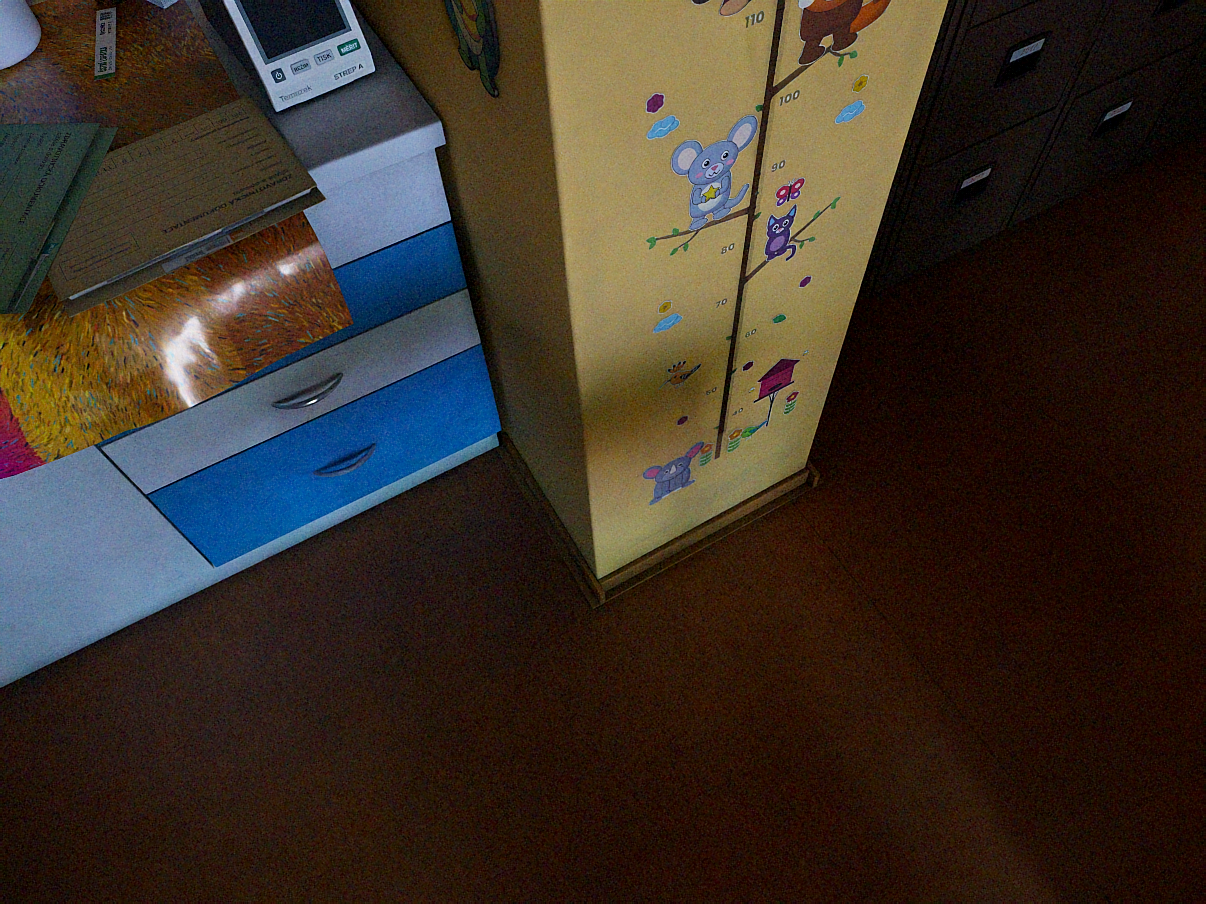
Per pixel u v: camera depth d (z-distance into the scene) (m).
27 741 1.598
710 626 1.665
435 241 1.319
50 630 1.534
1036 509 1.770
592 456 1.307
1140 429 1.861
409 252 1.309
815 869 1.437
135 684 1.647
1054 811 1.470
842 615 1.667
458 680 1.628
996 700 1.571
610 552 1.607
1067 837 1.448
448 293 1.415
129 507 1.409
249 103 1.161
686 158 0.929
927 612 1.663
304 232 1.058
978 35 1.552
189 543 1.551
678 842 1.467
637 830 1.479
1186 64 2.020
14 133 1.133
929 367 1.968
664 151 0.907
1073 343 1.989
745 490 1.716
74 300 0.997
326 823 1.503
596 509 1.446
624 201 0.932
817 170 1.064
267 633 1.691
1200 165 2.280
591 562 1.648
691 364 1.254
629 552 1.652
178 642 1.688
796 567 1.723
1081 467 1.817
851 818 1.476
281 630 1.693
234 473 1.474
